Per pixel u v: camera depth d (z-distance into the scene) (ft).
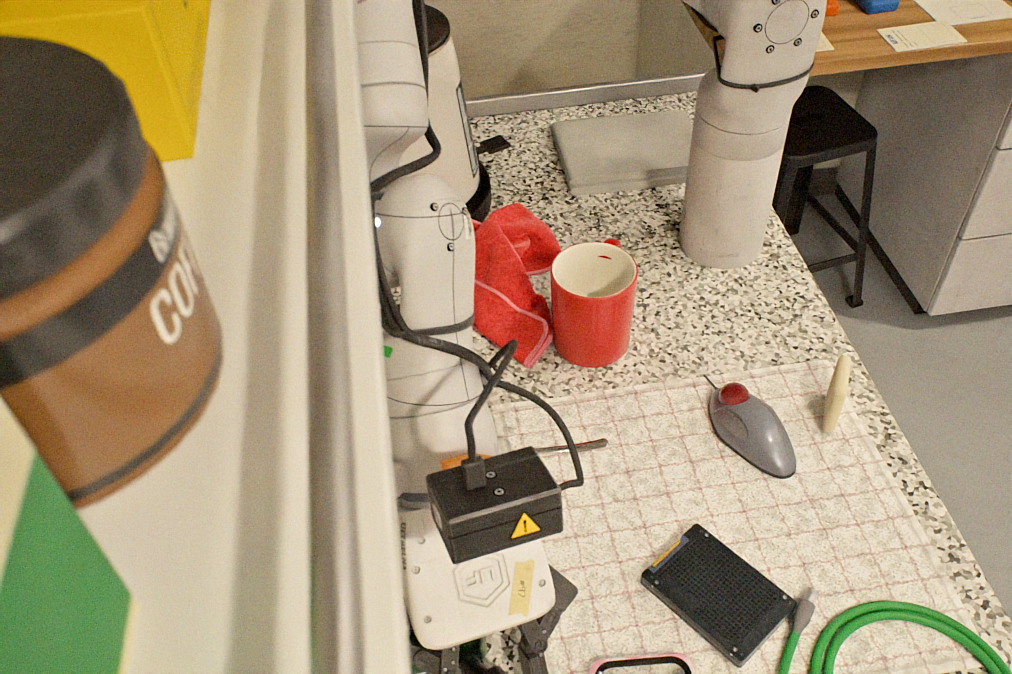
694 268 3.286
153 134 1.136
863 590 2.388
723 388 2.750
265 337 0.945
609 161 3.630
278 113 1.237
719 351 3.004
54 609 0.588
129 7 1.026
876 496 2.584
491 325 3.076
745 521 2.543
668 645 2.304
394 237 1.886
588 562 2.473
